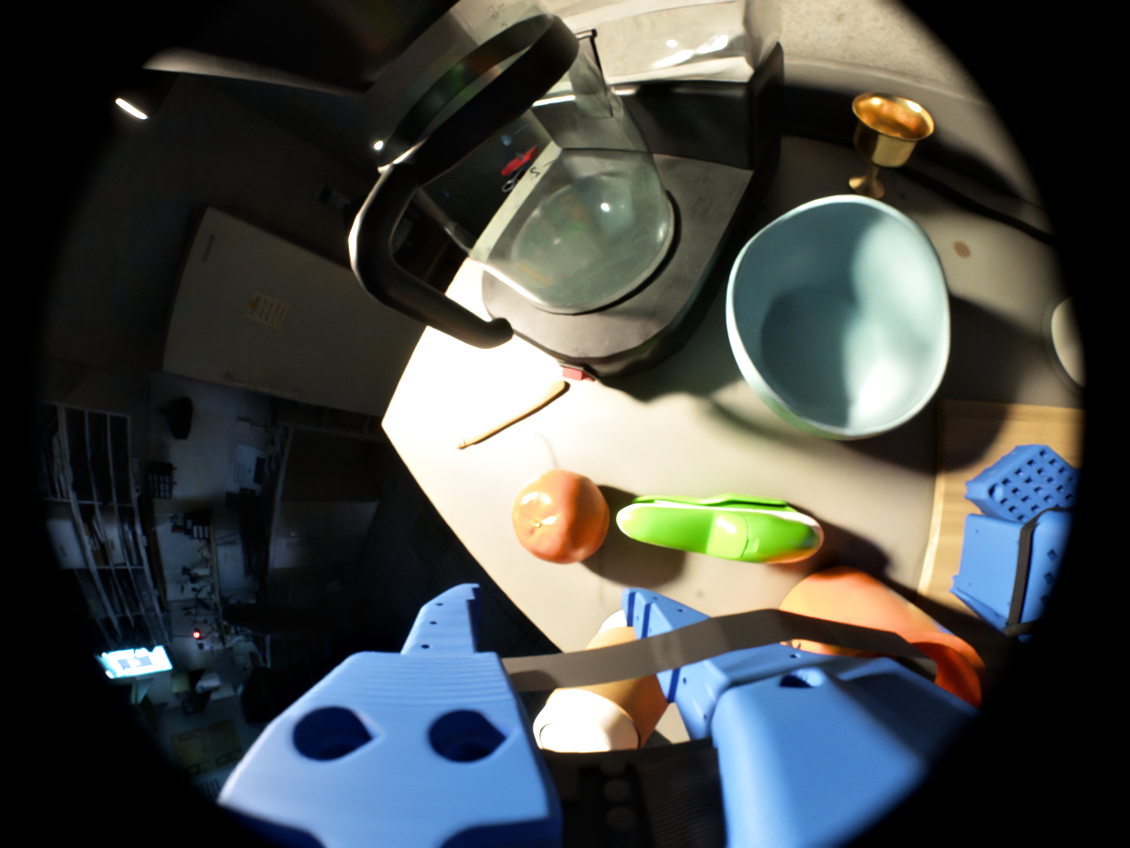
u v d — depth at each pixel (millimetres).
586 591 201
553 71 71
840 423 123
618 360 181
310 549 1517
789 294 157
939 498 91
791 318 155
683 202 171
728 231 155
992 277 79
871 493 120
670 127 149
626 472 205
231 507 1320
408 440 334
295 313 841
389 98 436
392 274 105
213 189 668
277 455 1245
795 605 114
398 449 342
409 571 1620
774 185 175
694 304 162
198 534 1098
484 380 286
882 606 67
